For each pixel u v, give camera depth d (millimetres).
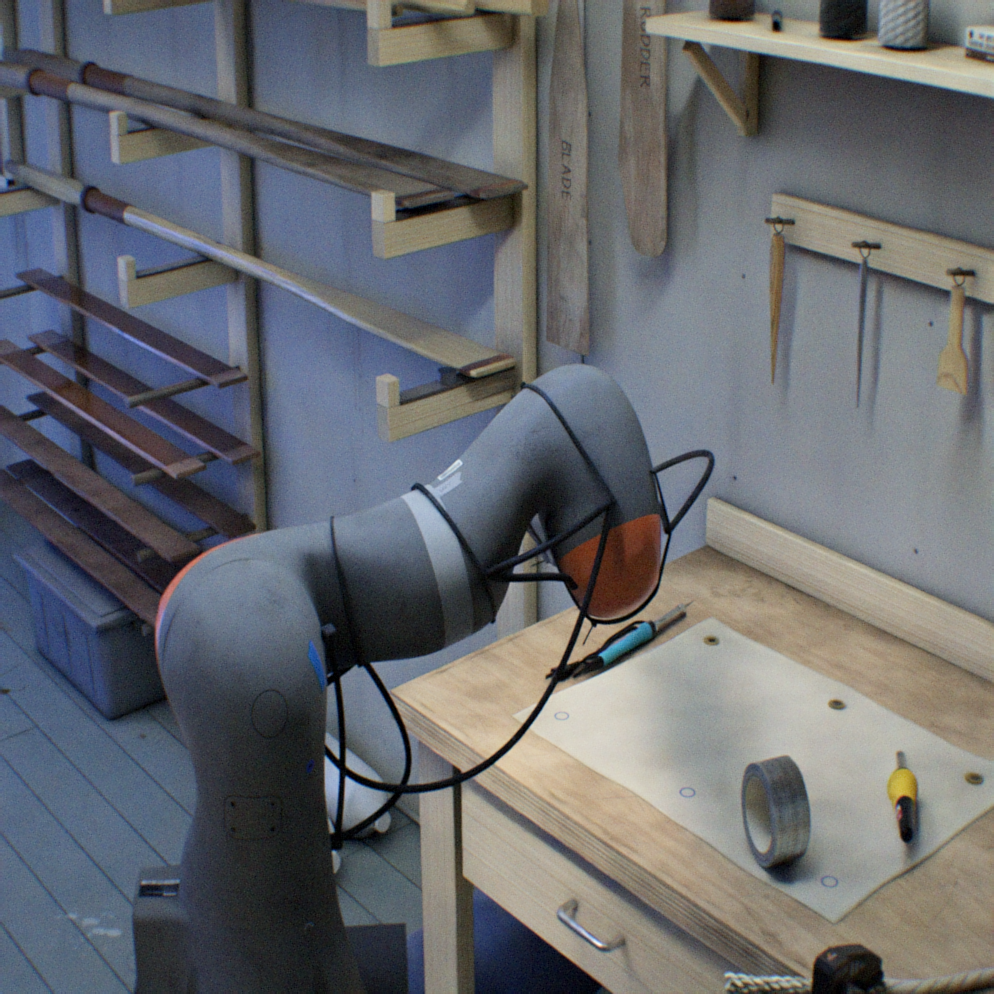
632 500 1702
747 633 2606
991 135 2297
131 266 3798
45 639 4565
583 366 1733
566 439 1689
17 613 4874
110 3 3615
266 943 1635
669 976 2073
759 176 2667
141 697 4360
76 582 4394
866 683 2458
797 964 1875
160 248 4404
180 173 4237
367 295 3643
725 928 1951
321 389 3870
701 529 2933
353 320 3393
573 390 1704
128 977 3380
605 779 2235
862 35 2329
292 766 1568
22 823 3882
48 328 5131
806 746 2299
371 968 1854
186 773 4090
